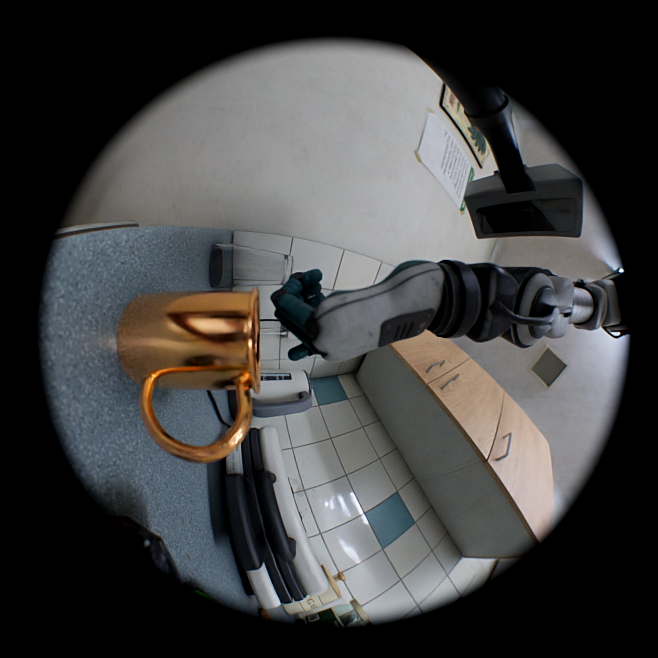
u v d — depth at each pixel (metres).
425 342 0.643
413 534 0.158
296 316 0.089
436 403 0.354
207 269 0.168
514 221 0.063
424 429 0.374
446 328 0.084
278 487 0.134
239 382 0.073
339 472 0.359
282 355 0.534
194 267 0.128
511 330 0.064
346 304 0.077
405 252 0.462
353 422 0.542
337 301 0.078
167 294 0.060
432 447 0.330
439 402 0.336
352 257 0.404
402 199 0.330
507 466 0.129
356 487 0.319
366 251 0.415
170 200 0.130
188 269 0.115
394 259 0.466
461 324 0.075
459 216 0.420
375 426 0.543
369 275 0.464
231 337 0.069
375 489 0.315
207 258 0.160
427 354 0.544
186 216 0.176
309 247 0.345
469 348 1.011
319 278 0.124
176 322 0.054
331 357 0.106
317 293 0.142
